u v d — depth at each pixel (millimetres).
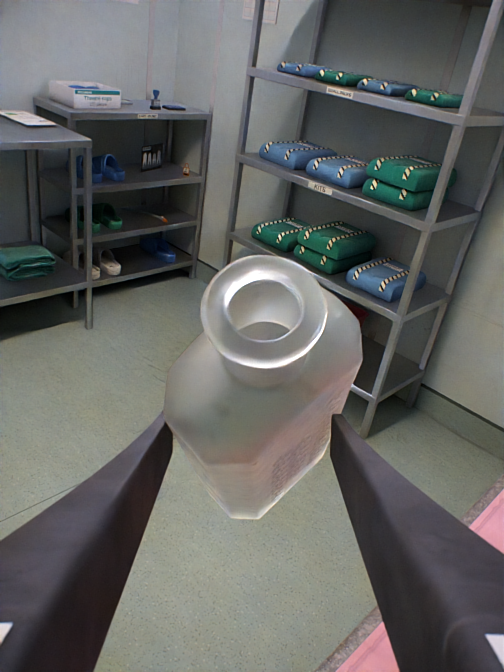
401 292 2009
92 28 2554
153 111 2611
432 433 2268
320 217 2520
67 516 107
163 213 3092
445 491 1979
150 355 2479
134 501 131
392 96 1813
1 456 1827
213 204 3009
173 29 2839
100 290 2962
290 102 2473
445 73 1966
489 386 2155
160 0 2723
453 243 2108
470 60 1898
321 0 2195
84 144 2171
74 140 2136
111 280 2838
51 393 2148
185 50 2855
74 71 2582
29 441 1905
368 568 128
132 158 3004
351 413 2309
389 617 108
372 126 2220
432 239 2164
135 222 2901
